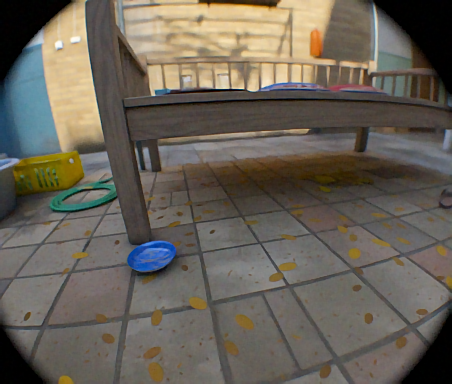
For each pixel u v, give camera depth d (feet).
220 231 2.625
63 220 3.114
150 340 1.380
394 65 9.855
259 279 1.862
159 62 4.442
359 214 2.832
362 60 9.466
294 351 1.266
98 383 1.097
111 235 2.671
